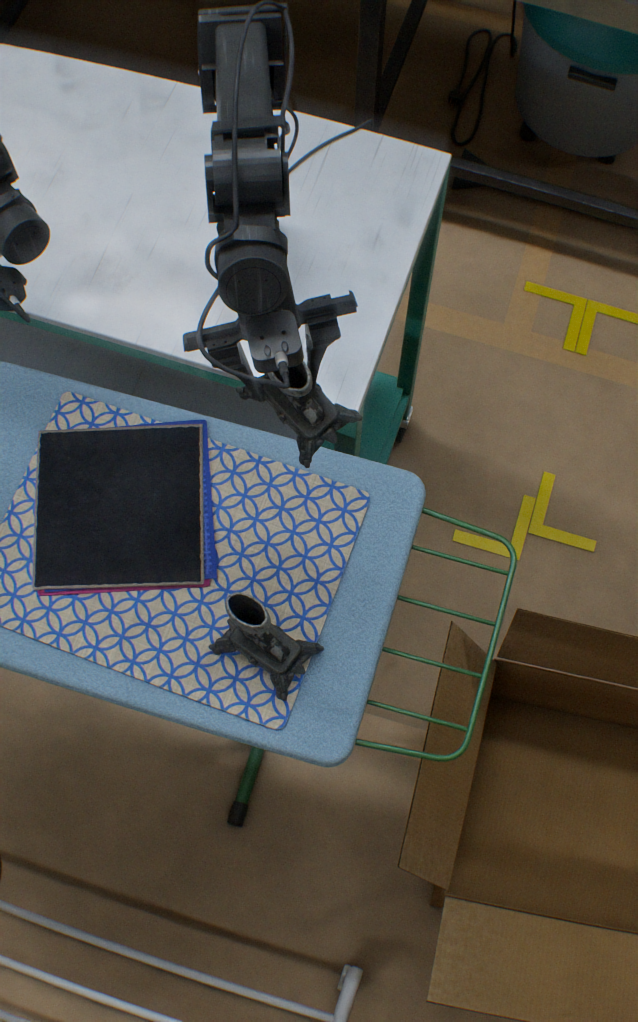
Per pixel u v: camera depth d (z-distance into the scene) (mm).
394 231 1709
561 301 2712
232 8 1279
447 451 2585
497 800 2333
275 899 2269
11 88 1798
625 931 2017
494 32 2986
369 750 2369
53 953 2224
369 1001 2204
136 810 2323
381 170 1745
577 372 2652
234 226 1124
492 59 2953
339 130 1770
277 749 1493
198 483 1594
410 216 1718
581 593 2482
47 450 1608
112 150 1755
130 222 1711
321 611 1545
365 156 1754
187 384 2275
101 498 1586
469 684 2082
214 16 1272
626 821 2319
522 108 2783
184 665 1519
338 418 1337
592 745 2371
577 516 2538
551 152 2855
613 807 2329
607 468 2576
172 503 1584
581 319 2695
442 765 2003
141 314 1660
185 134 1765
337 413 1332
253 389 1306
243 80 1203
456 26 2990
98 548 1562
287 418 1336
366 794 2340
